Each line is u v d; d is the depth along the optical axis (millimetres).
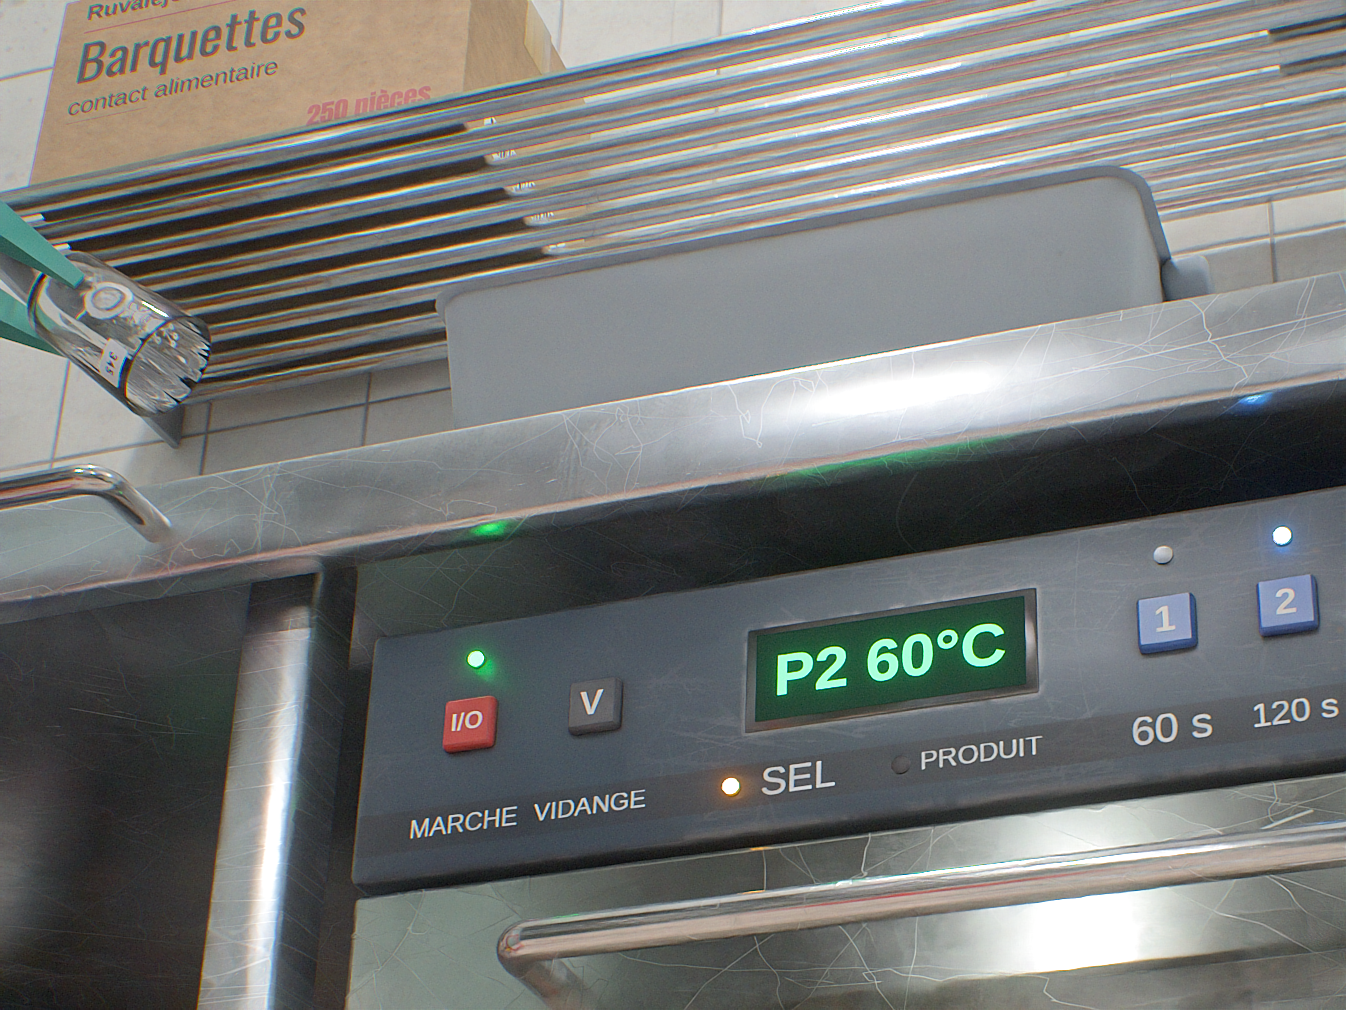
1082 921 1006
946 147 1859
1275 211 1934
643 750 1101
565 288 1230
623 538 1200
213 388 2130
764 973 1038
